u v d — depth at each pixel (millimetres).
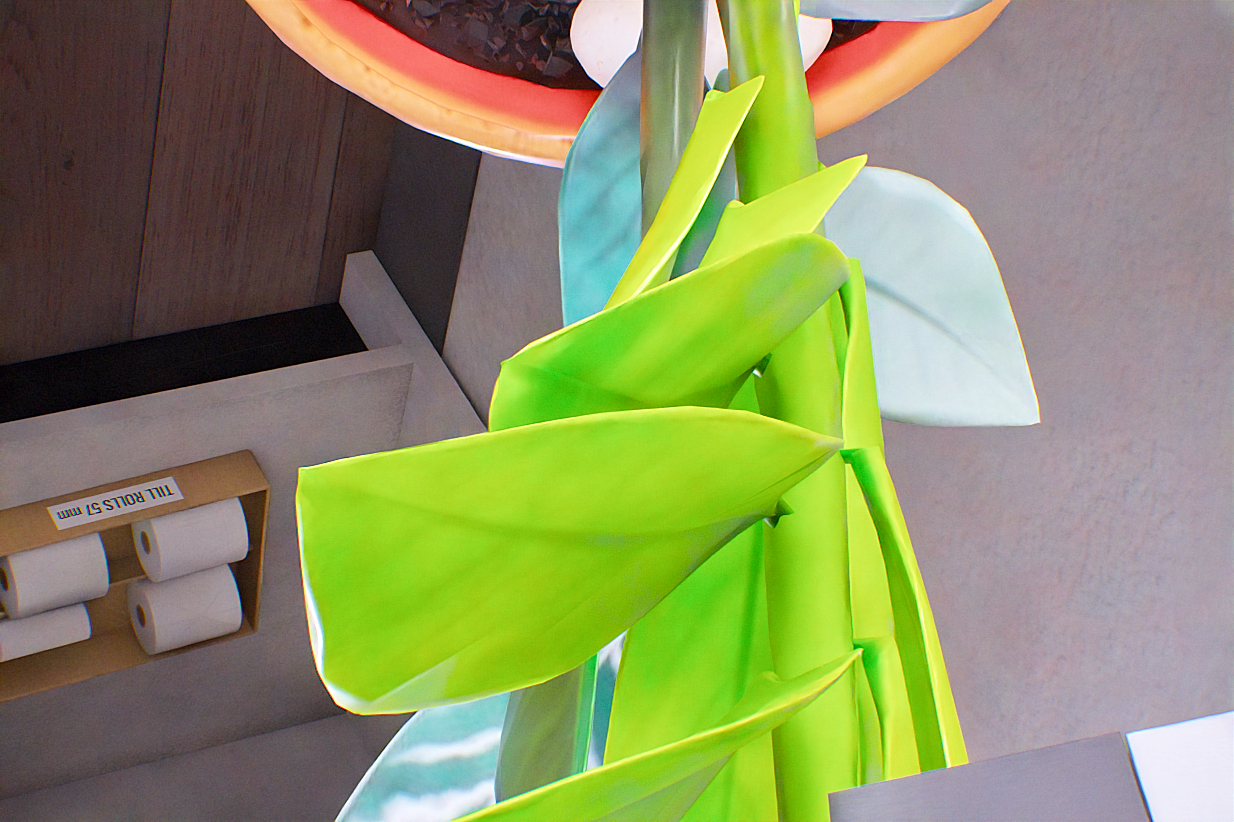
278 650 2324
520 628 145
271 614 2295
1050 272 1590
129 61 2061
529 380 140
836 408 184
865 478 177
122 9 2032
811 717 148
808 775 144
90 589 2111
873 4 327
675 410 131
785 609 159
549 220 2036
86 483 2127
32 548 2091
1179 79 1479
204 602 2181
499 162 2081
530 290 2076
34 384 2172
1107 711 1617
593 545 145
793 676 152
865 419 192
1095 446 1585
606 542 146
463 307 2165
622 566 150
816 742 146
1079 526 1608
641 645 218
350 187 2217
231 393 2139
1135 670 1590
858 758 172
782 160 218
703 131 229
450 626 139
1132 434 1557
